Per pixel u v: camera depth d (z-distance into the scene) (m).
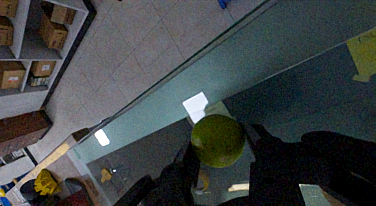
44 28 1.395
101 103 1.778
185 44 1.066
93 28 1.428
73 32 1.403
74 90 1.958
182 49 1.089
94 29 1.427
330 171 0.052
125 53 1.350
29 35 1.474
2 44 1.200
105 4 1.270
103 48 1.457
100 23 1.367
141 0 1.108
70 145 0.359
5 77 1.469
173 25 1.061
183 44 1.073
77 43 1.568
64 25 1.427
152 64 1.255
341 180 0.051
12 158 3.868
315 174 0.055
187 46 1.065
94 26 1.414
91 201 0.417
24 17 1.030
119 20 1.260
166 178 0.074
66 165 0.419
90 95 1.827
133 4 1.150
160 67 1.228
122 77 1.469
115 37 1.341
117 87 1.552
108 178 0.254
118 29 1.297
